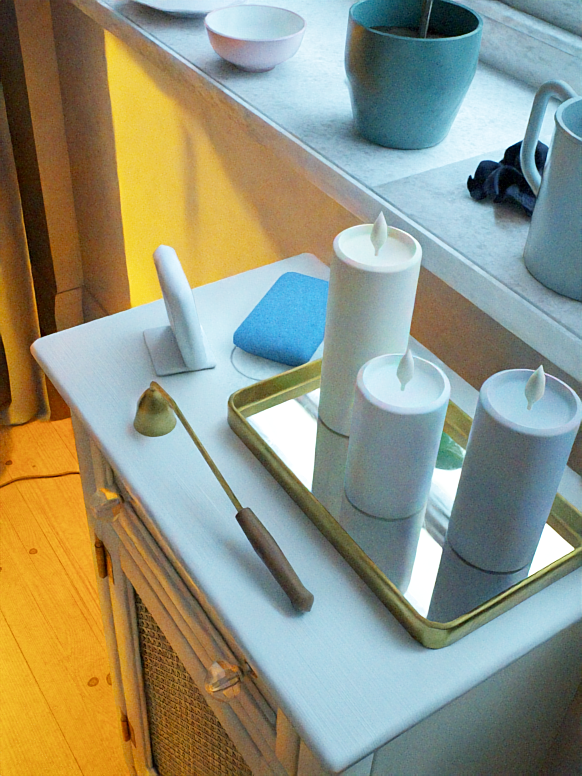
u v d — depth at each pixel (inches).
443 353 36.88
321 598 22.72
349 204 33.77
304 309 30.51
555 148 26.71
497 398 21.32
